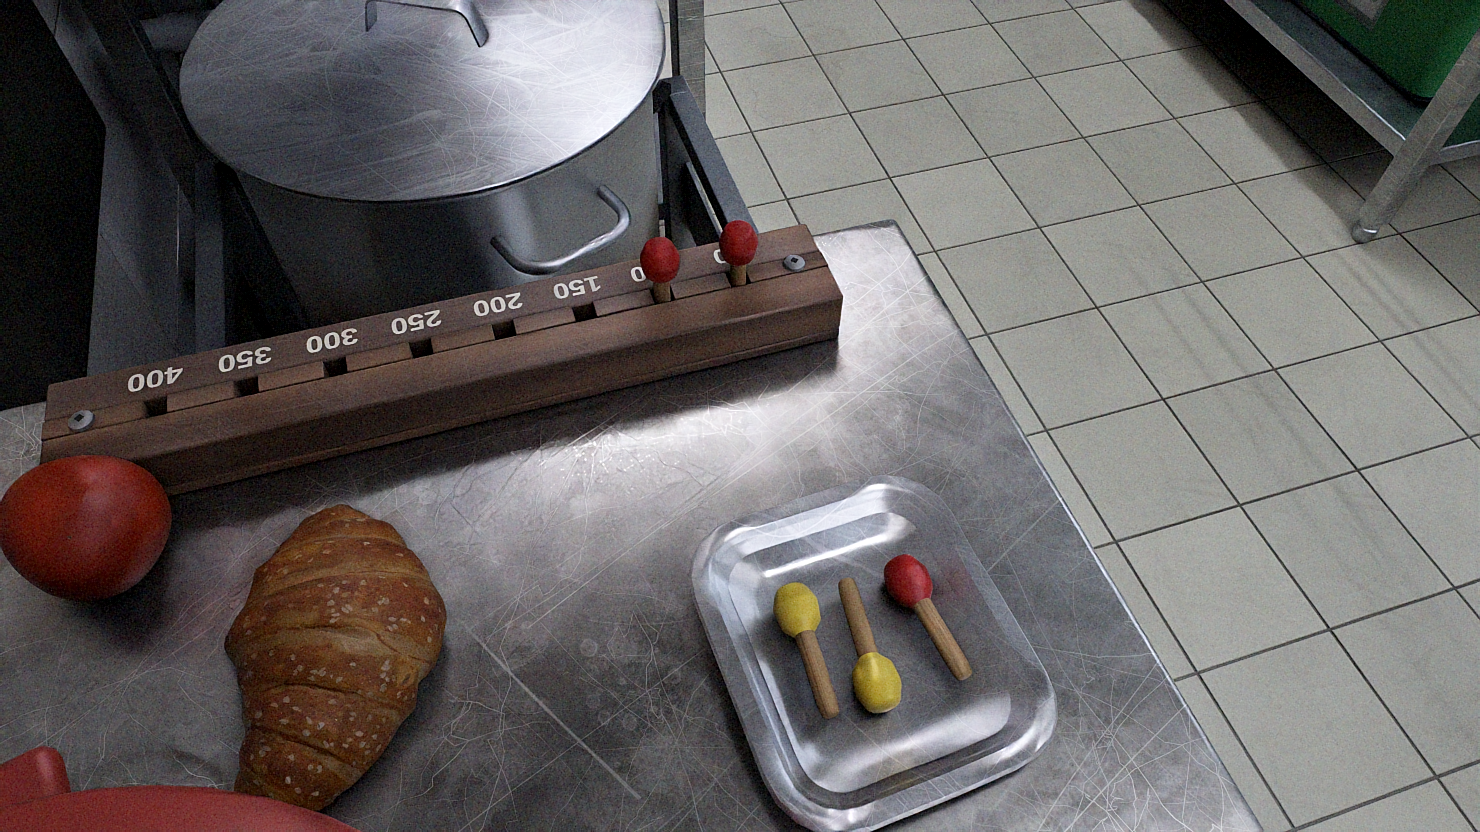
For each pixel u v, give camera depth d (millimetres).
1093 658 455
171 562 478
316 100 812
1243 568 1390
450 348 515
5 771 293
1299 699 1279
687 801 415
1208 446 1513
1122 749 430
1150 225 1802
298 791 393
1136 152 1923
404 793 416
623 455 518
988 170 1887
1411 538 1422
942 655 441
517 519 495
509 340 519
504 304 533
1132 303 1687
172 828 249
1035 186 1861
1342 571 1390
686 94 1298
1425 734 1254
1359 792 1211
